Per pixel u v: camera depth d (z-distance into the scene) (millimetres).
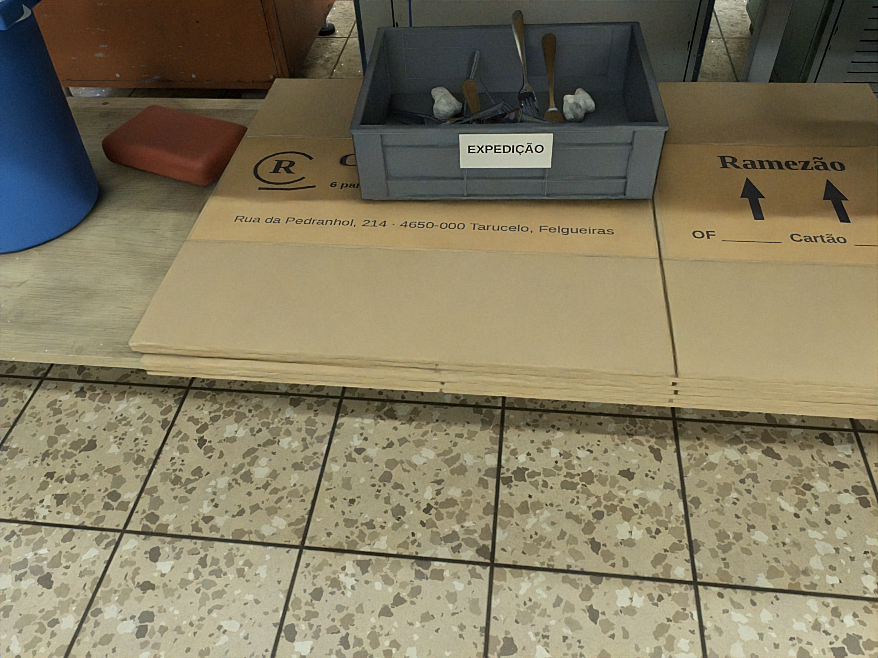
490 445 1039
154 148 1155
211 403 1120
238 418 1097
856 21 1351
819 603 860
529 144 915
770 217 938
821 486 966
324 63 1894
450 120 1089
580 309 841
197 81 1650
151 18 1551
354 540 948
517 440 1043
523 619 865
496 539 938
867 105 1112
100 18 1565
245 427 1085
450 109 1093
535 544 930
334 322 848
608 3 1343
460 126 907
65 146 1037
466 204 992
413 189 987
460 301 861
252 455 1049
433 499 983
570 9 1359
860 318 808
